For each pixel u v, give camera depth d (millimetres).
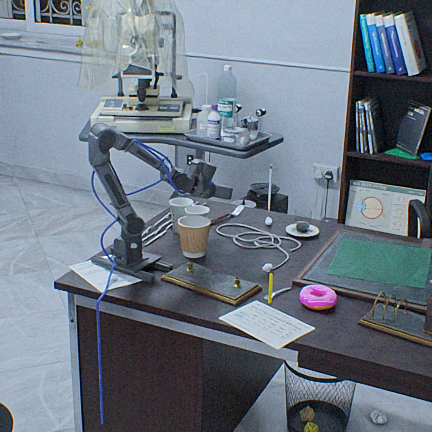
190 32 4481
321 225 2671
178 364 2162
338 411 2853
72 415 2838
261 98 4417
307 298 2087
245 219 2711
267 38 4286
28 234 4446
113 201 2203
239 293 2133
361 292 2174
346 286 2192
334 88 4208
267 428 2787
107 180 2168
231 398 2389
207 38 4446
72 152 5143
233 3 4308
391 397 2985
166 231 2577
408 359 1860
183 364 2154
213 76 4506
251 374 2526
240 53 4385
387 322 1994
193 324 2048
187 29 4484
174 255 2409
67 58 4902
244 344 2027
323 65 4194
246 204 3640
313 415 2825
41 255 4174
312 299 2080
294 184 4499
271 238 2553
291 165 4468
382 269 2302
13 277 3914
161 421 2260
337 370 1925
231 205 2842
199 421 2195
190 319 2047
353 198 4118
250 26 4307
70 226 4573
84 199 5016
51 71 5007
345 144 3965
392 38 3700
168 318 2112
